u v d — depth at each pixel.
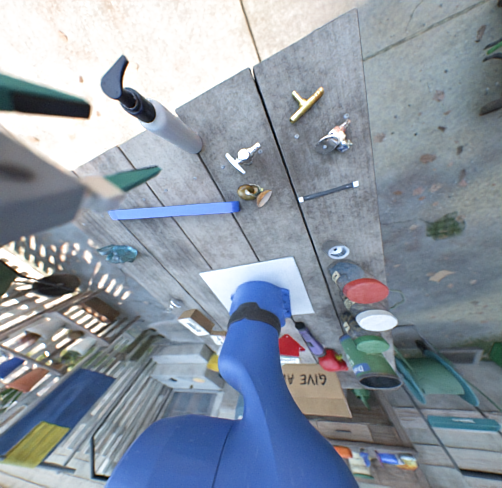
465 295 1.260
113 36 0.729
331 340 0.540
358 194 0.286
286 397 0.187
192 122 0.258
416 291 1.297
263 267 0.390
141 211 0.325
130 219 0.374
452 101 0.710
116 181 0.077
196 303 0.520
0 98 0.060
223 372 0.229
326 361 0.529
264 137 0.257
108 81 0.133
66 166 1.088
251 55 0.709
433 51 0.642
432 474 1.185
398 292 1.325
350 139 0.245
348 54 0.200
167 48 0.729
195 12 0.663
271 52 0.697
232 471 0.131
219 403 2.042
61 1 0.691
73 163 1.071
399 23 0.617
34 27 0.744
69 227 1.380
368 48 0.658
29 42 0.774
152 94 0.824
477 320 1.385
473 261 1.100
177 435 0.162
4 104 0.062
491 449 1.211
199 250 0.399
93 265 1.613
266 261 0.382
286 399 0.185
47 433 1.186
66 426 1.455
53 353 1.660
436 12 0.594
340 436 1.232
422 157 0.827
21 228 0.057
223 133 0.261
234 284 0.435
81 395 1.581
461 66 0.654
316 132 0.246
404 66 0.672
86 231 0.411
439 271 1.170
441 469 1.192
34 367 1.402
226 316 0.539
